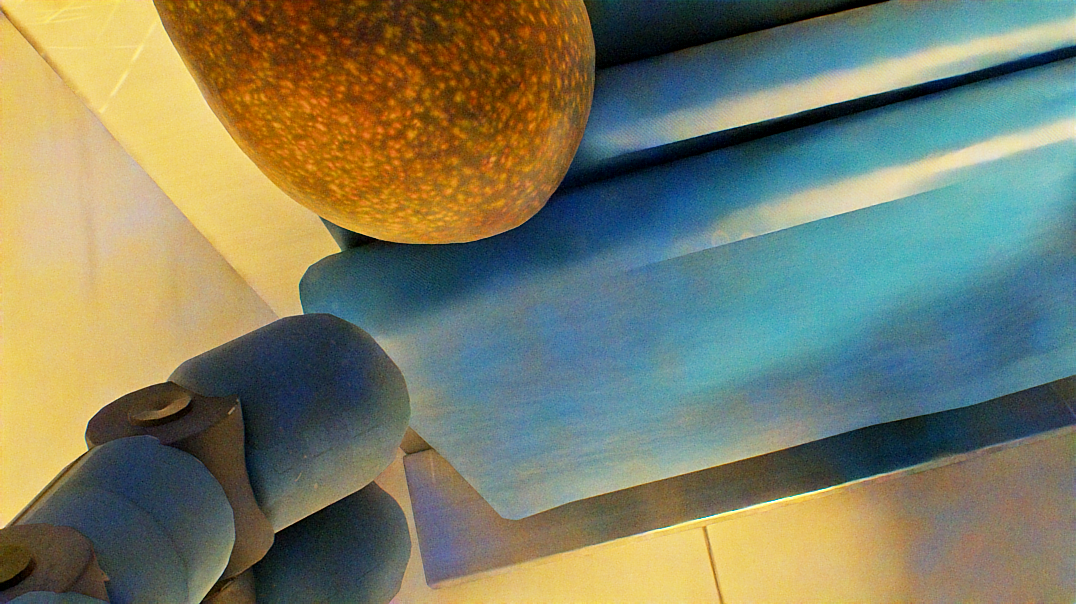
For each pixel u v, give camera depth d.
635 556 0.701
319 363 0.122
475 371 0.459
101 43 0.373
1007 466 0.687
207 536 0.110
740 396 0.529
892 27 0.414
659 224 0.410
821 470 0.685
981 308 0.501
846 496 0.695
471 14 0.300
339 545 0.131
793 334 0.486
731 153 0.414
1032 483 0.683
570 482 0.598
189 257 0.783
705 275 0.429
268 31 0.299
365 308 0.418
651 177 0.415
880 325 0.499
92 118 0.819
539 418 0.514
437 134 0.303
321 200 0.318
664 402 0.519
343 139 0.305
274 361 0.121
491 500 0.596
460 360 0.448
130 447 0.111
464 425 0.506
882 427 0.687
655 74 0.420
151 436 0.113
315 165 0.311
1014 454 0.688
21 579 0.095
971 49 0.413
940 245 0.445
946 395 0.583
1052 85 0.401
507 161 0.312
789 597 0.684
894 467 0.680
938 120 0.403
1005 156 0.401
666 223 0.410
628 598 0.695
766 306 0.460
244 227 0.479
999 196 0.414
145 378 0.766
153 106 0.405
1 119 0.829
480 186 0.313
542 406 0.501
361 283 0.419
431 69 0.298
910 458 0.680
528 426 0.521
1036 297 0.506
